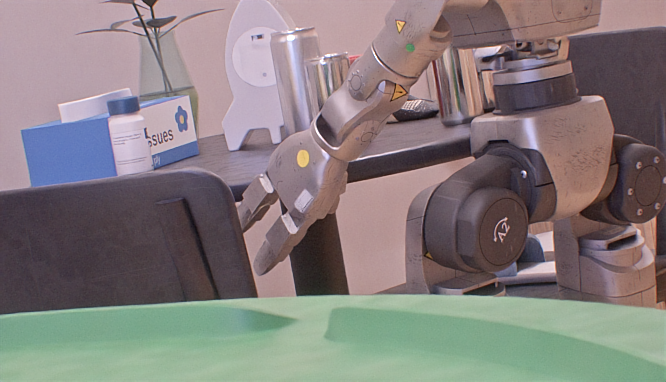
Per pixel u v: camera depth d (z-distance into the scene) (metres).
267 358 0.472
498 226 1.932
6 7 2.509
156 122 2.359
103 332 0.534
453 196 1.937
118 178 1.881
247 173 2.096
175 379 0.466
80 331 0.539
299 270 2.391
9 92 2.499
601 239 2.115
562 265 2.146
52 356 0.526
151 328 0.524
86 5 2.662
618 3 4.469
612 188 2.051
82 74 2.640
